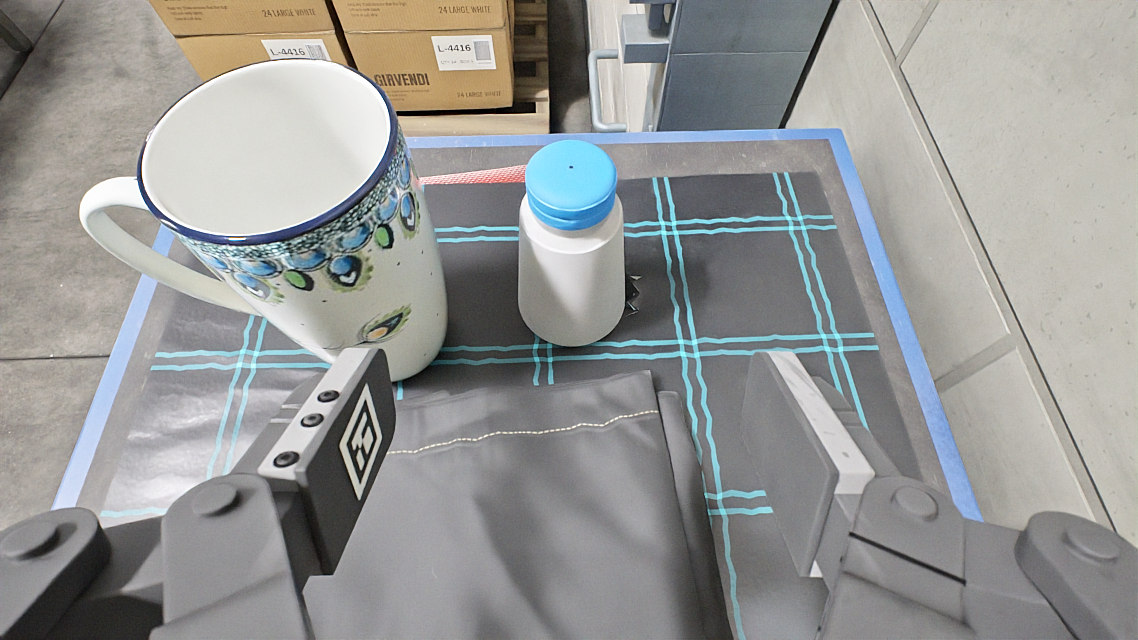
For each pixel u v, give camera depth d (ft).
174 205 0.613
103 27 6.420
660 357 1.017
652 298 1.073
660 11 1.519
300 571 0.268
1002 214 0.957
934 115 1.122
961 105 1.046
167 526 0.226
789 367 0.346
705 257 1.124
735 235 1.151
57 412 4.268
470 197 1.187
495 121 5.228
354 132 0.752
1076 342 0.827
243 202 0.754
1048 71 0.859
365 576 0.815
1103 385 0.787
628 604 0.803
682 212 1.177
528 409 0.925
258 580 0.205
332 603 0.792
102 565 0.225
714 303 1.074
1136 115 0.731
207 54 4.672
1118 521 0.772
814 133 1.308
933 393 1.005
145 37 6.345
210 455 0.924
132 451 0.927
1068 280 0.836
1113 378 0.773
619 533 0.847
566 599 0.805
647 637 0.783
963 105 1.041
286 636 0.169
